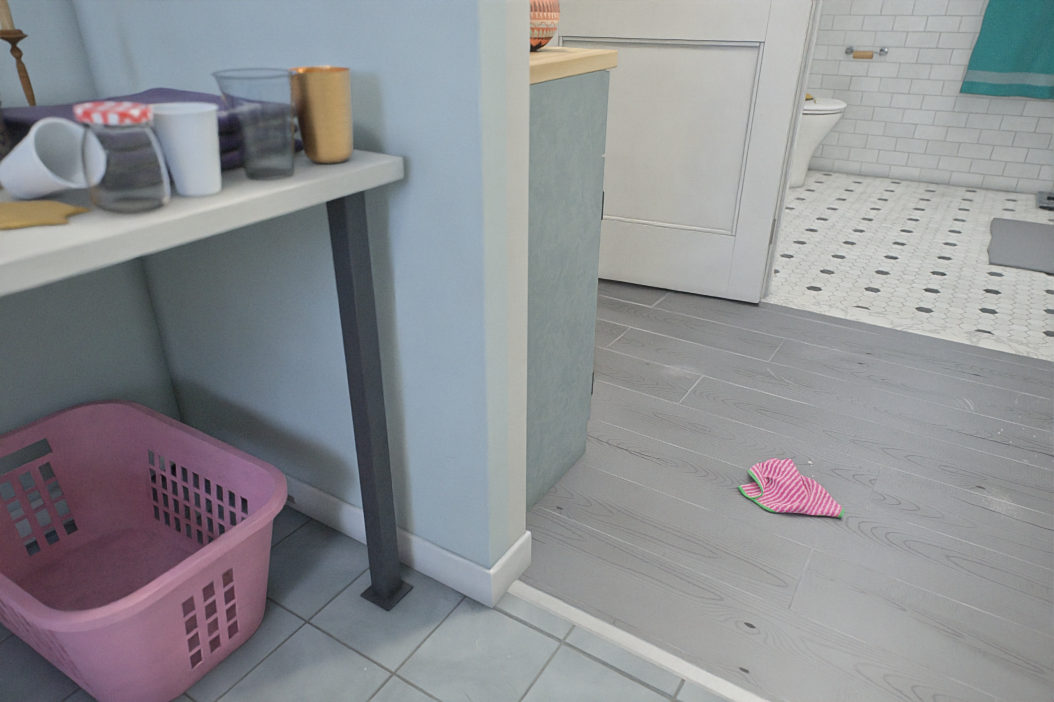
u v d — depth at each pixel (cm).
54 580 138.9
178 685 115.7
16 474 135.9
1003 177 394.1
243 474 128.7
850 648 125.9
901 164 416.8
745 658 123.7
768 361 220.1
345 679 119.6
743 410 194.7
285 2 105.2
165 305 155.3
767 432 185.3
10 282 64.0
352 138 97.6
